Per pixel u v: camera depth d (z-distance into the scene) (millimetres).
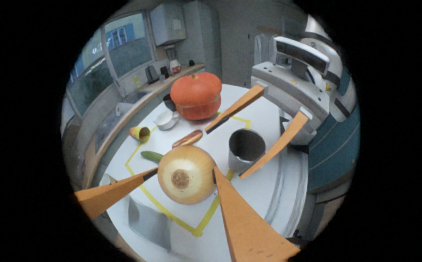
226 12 706
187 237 141
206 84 312
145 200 218
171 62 965
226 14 749
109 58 342
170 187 66
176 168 73
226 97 578
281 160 260
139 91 801
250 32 928
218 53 1456
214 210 208
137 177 56
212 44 1156
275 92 104
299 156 264
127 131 535
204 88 305
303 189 161
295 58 63
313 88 61
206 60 1212
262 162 65
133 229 109
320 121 54
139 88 862
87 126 328
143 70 858
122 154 352
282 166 238
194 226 172
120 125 452
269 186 230
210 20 776
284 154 264
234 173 281
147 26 481
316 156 592
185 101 313
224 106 515
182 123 456
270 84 106
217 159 321
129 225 115
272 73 94
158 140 399
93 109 383
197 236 146
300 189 168
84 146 280
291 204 159
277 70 97
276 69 99
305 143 256
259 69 107
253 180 255
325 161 394
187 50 1106
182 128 434
